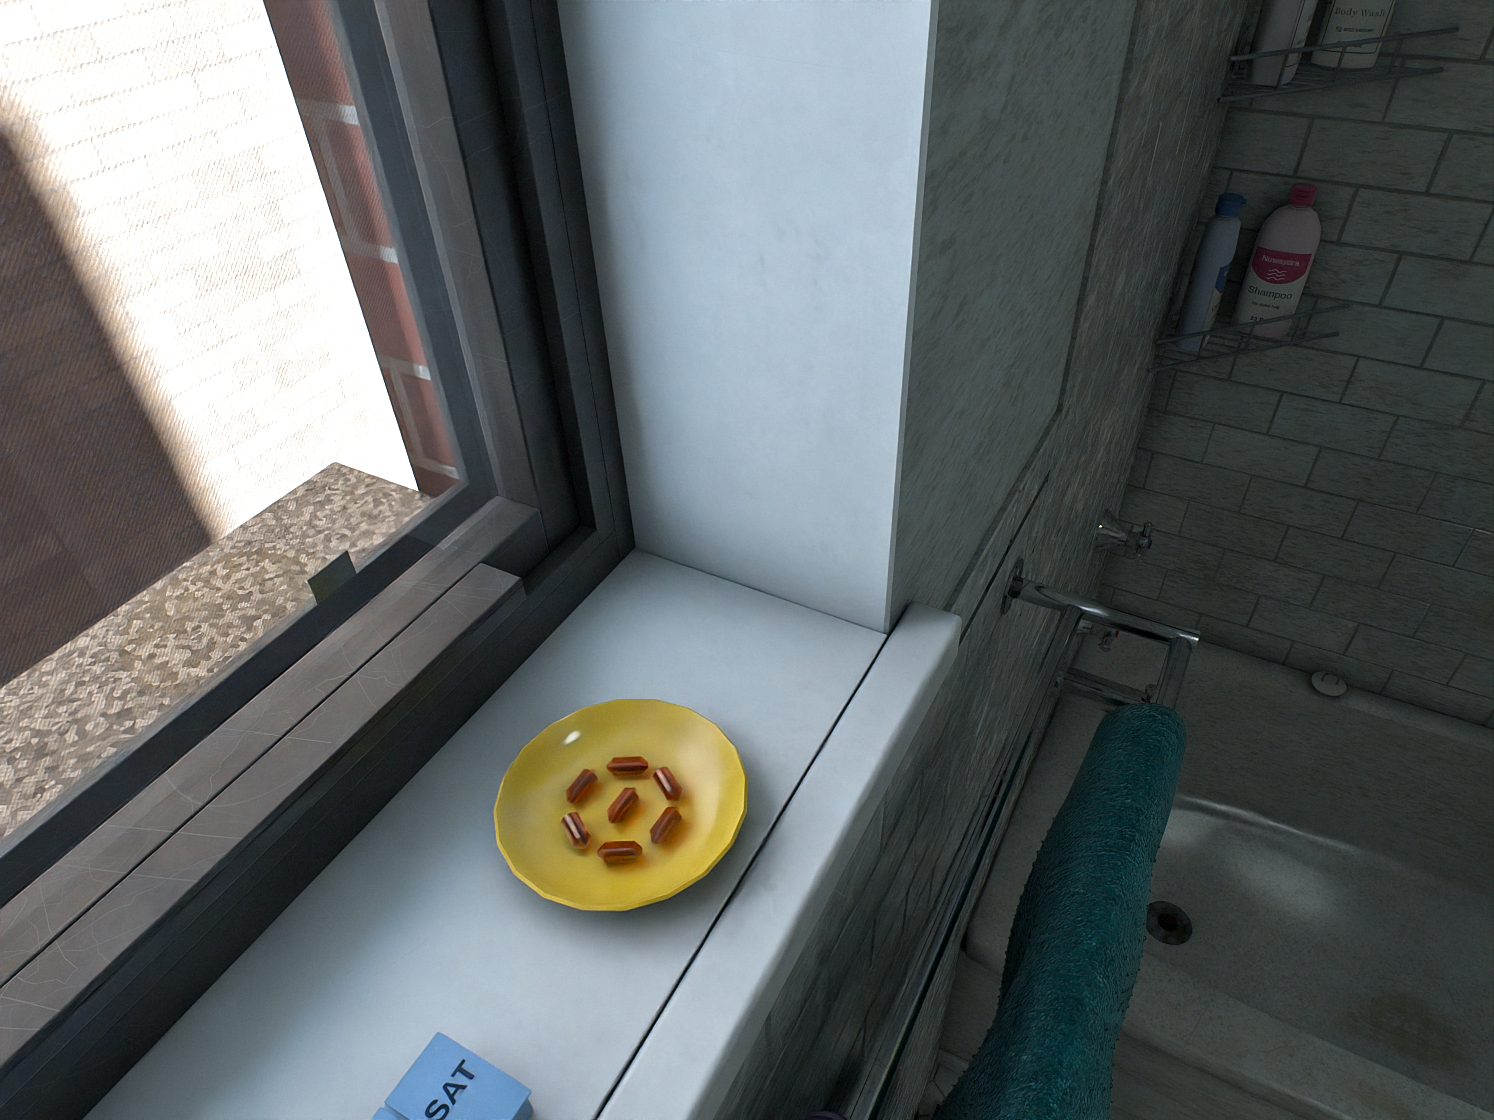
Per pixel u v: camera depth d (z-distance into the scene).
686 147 0.381
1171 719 0.657
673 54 0.361
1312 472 1.506
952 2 0.319
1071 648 1.615
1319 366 1.410
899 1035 0.518
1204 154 1.169
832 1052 0.688
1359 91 1.201
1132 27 0.588
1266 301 1.332
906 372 0.394
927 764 0.687
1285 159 1.280
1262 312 1.343
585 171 0.411
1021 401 0.624
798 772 0.425
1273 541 1.604
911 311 0.377
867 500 0.443
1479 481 1.399
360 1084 0.333
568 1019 0.347
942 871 0.942
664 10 0.353
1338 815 1.791
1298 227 1.264
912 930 0.874
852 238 0.370
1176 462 1.604
